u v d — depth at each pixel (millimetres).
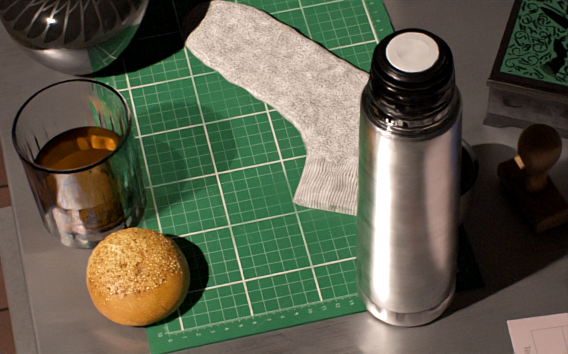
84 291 1214
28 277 1223
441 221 1097
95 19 1266
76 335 1191
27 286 1219
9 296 1347
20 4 1276
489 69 1328
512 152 1275
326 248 1225
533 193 1227
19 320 1332
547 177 1237
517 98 1262
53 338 1190
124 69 1342
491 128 1291
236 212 1248
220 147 1288
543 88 1250
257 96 1311
